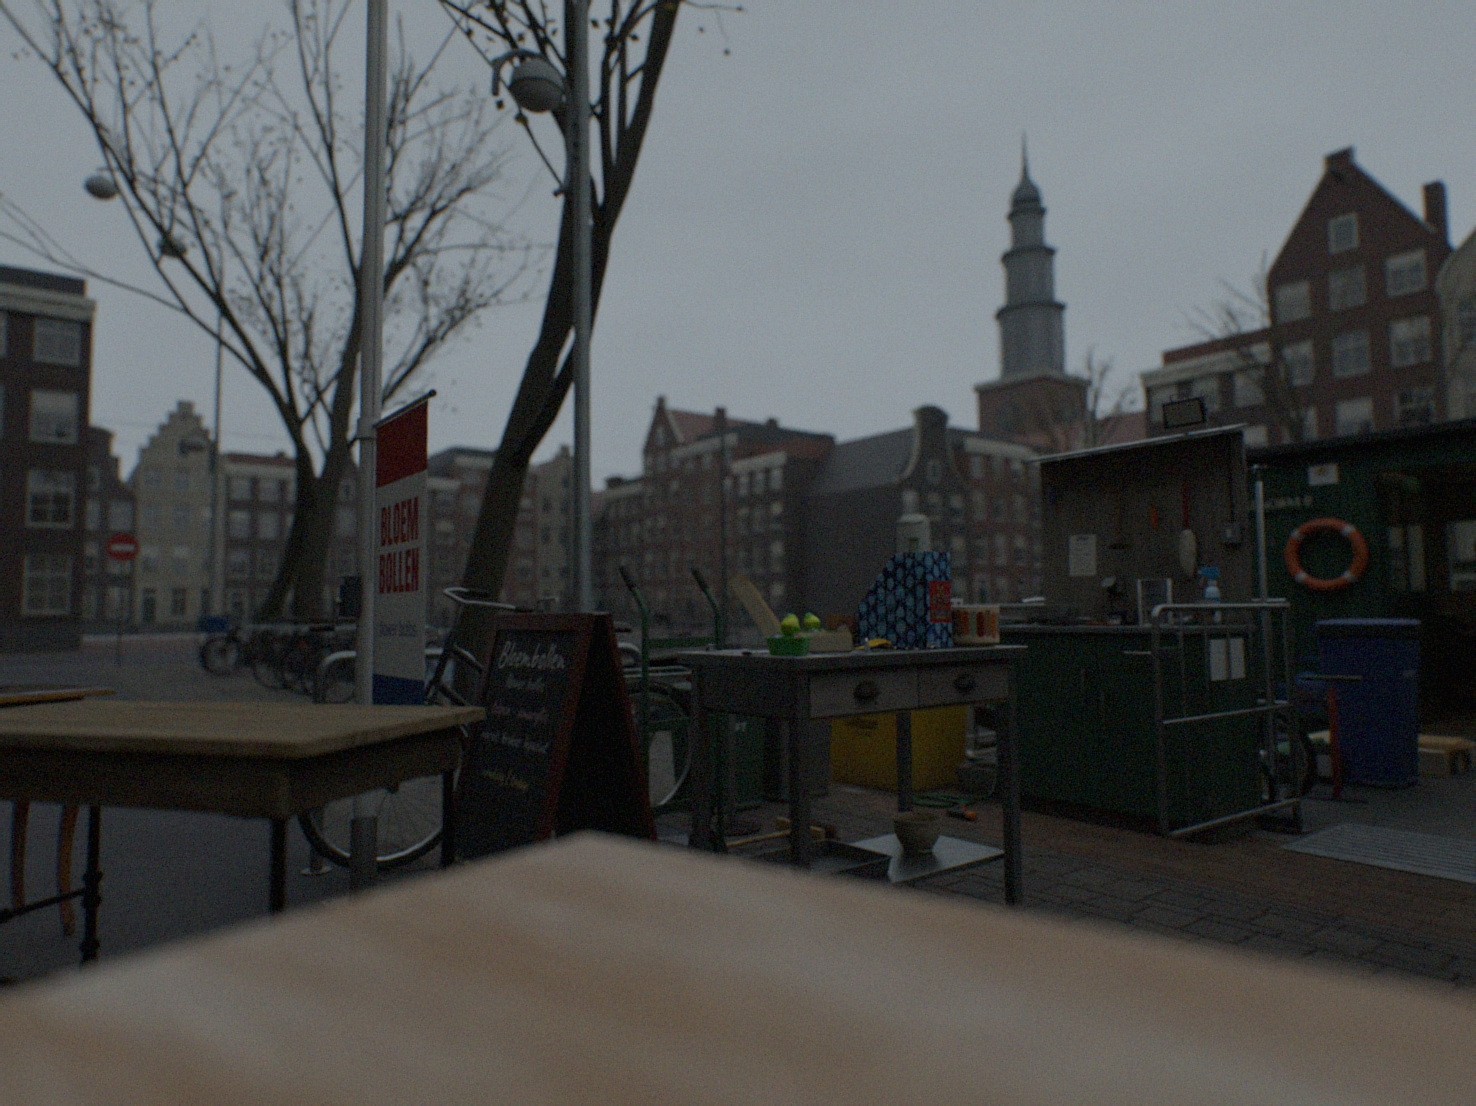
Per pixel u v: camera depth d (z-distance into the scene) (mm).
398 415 2998
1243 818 3683
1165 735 3933
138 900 3205
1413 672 5072
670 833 4045
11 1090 474
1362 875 3354
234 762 1632
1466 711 8549
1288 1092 458
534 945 675
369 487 3182
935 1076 477
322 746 1626
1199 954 642
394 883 3377
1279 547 7834
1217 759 3827
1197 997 571
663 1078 479
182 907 3121
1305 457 7698
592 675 2522
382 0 3314
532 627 2602
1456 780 5153
